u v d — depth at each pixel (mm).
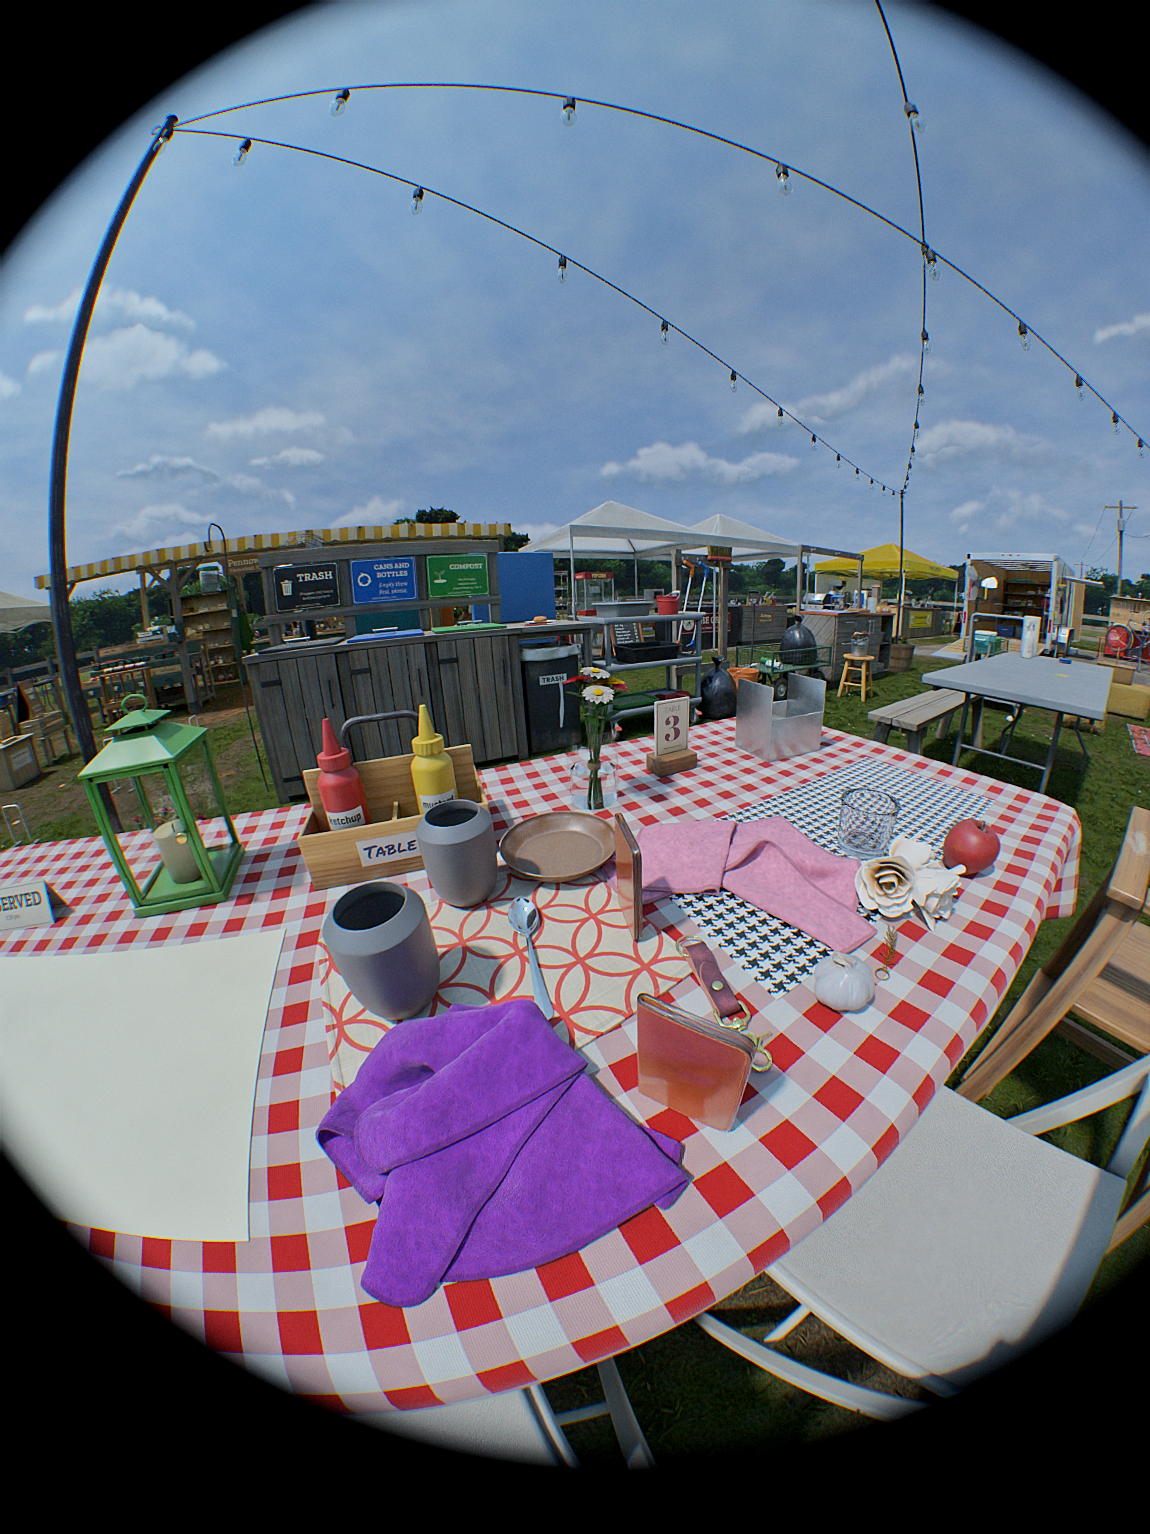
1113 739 2450
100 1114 96
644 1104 214
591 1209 142
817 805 599
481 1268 106
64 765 2305
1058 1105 257
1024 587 9616
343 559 2394
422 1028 235
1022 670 1709
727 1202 145
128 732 334
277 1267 72
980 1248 148
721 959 338
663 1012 190
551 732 2923
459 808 432
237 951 301
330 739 422
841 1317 137
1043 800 522
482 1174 155
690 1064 188
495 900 418
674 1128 197
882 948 324
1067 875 445
